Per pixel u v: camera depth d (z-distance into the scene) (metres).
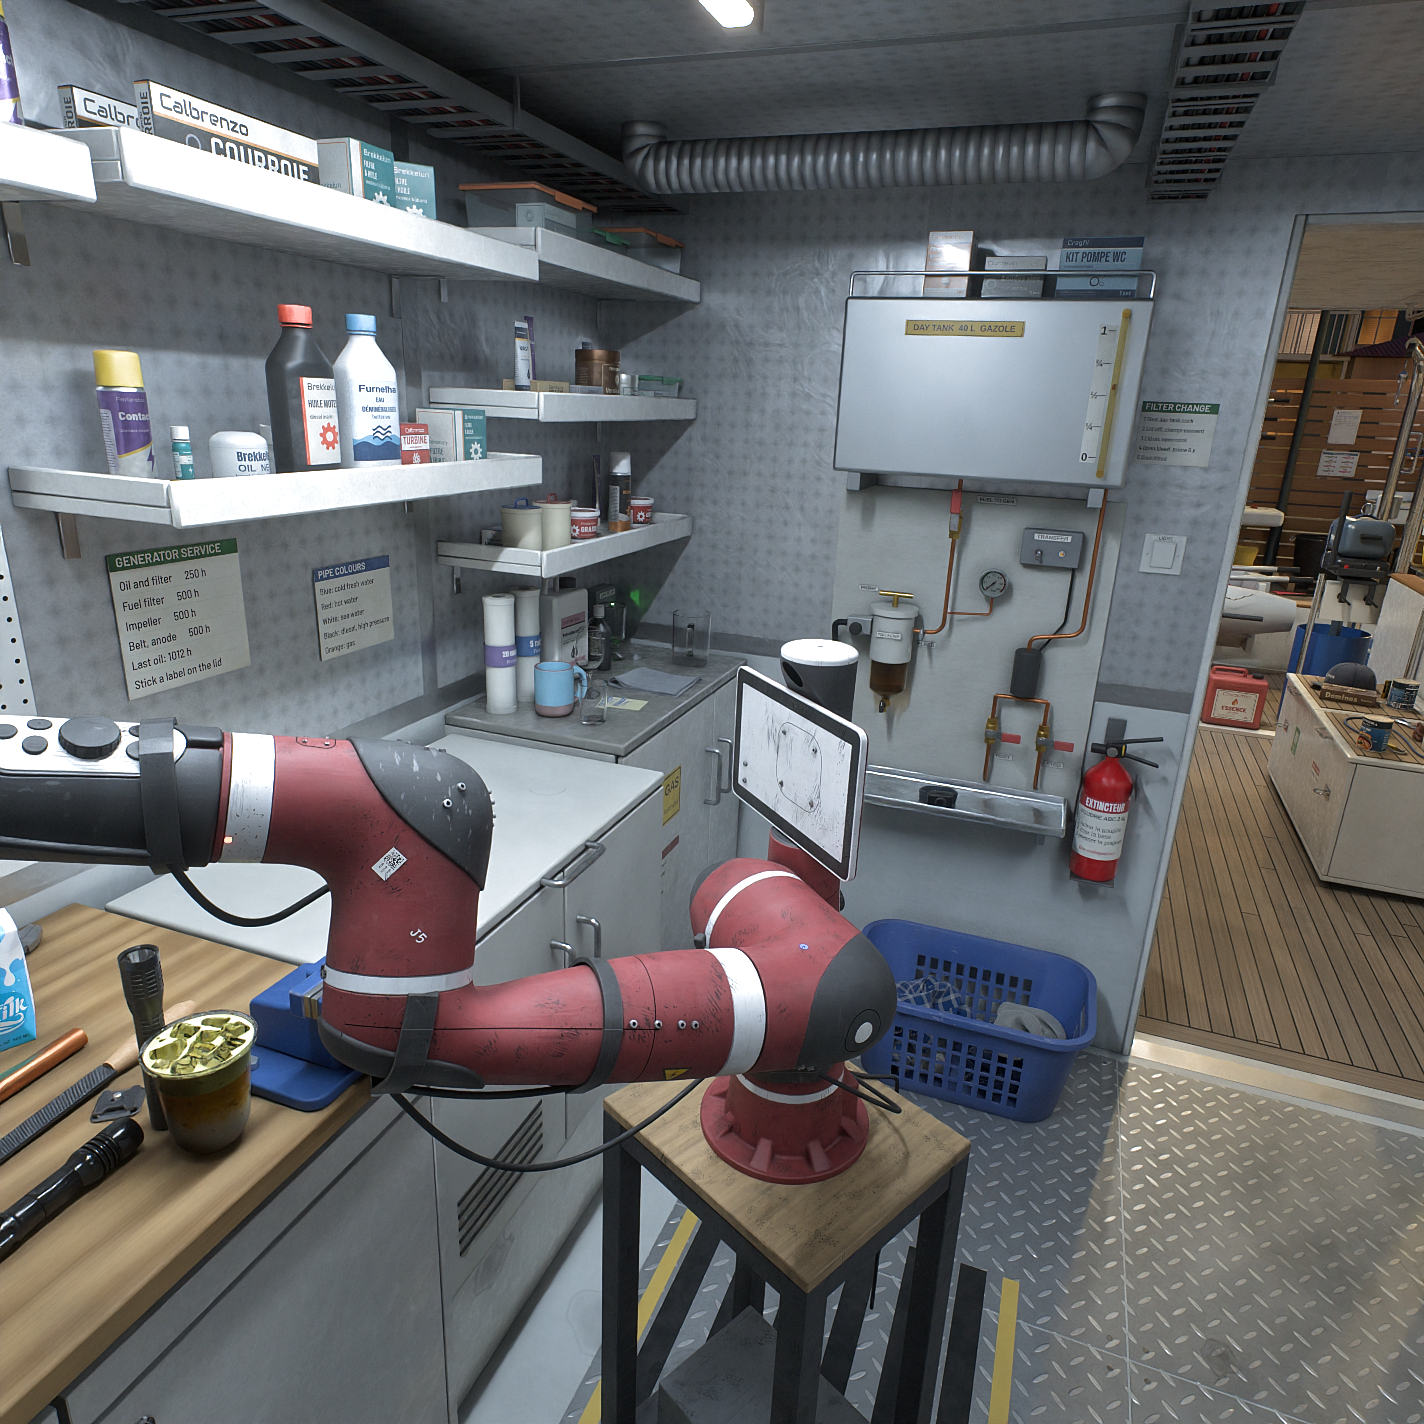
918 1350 1.261
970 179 1.663
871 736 2.491
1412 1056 2.555
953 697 2.387
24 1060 0.966
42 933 1.212
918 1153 1.153
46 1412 0.718
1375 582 4.798
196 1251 0.809
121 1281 0.763
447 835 0.673
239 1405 0.905
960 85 1.532
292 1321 0.958
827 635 2.471
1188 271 1.982
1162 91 1.524
